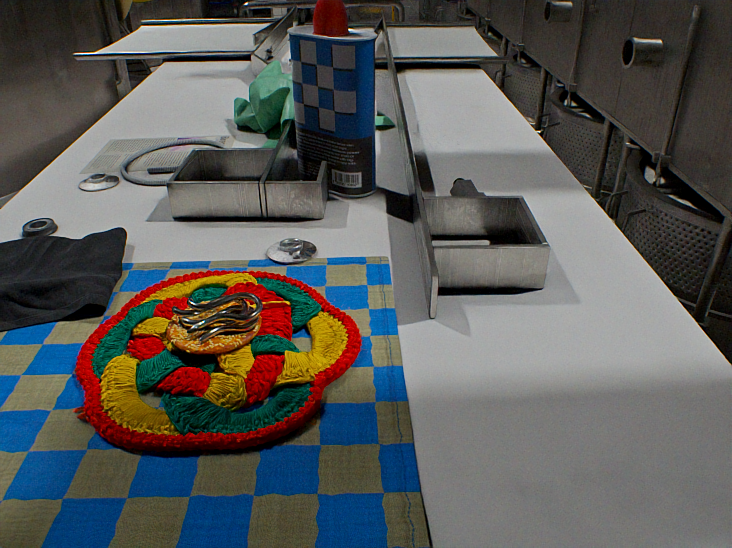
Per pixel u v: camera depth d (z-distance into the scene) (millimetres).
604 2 1776
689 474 336
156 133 860
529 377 409
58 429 369
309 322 455
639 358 425
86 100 3004
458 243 571
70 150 806
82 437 364
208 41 1445
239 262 543
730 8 1179
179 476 339
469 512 318
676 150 1413
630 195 1547
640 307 478
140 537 303
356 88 598
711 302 1348
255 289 483
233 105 976
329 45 585
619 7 1679
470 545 302
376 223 608
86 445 358
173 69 1206
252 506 320
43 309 473
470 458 350
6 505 320
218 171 694
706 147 1289
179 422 362
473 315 472
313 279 517
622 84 1684
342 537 302
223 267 535
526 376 410
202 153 683
